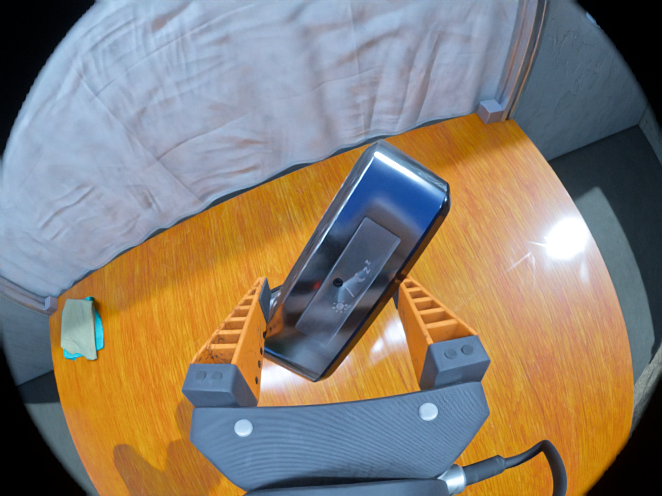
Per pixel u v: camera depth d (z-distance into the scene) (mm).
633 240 1048
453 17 290
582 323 335
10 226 249
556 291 363
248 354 108
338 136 477
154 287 469
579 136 1147
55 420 1149
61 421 1147
